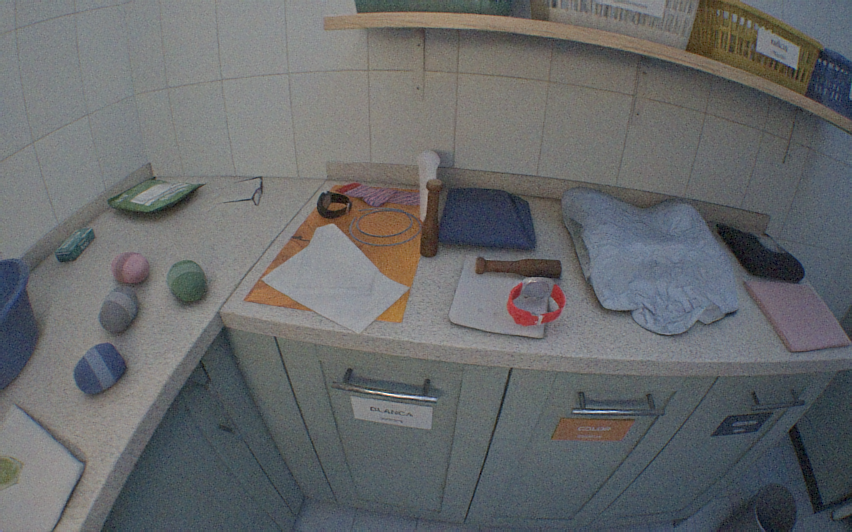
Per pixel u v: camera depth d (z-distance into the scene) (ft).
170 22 2.611
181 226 2.637
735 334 1.755
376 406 2.319
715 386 1.843
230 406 2.233
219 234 2.538
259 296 2.004
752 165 2.570
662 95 2.473
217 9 2.542
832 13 1.520
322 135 3.107
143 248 2.385
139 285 2.042
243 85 2.923
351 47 2.667
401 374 2.125
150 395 1.413
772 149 2.437
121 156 3.062
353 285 2.079
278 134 3.147
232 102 3.020
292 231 2.570
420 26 1.691
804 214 2.649
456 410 2.246
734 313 1.901
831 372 1.662
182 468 1.728
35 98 1.873
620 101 2.577
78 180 2.565
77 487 0.962
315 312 1.924
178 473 1.687
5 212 1.805
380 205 2.880
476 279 2.116
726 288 1.913
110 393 1.380
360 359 2.067
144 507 1.366
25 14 1.442
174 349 1.653
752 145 2.478
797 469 3.352
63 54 2.013
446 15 1.643
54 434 1.122
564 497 2.823
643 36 1.581
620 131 2.706
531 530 3.496
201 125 3.173
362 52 2.681
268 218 2.722
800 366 1.550
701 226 2.173
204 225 2.645
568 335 1.810
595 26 1.609
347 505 3.453
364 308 1.942
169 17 2.583
